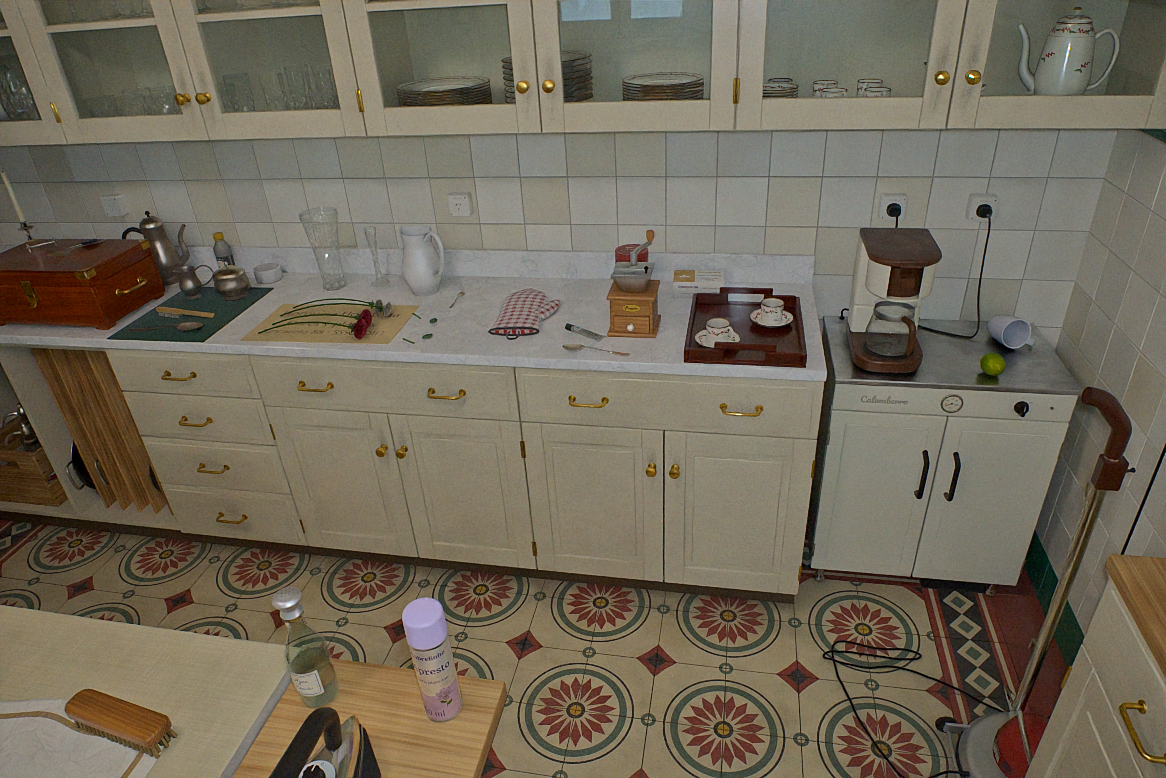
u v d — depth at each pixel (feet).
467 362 6.600
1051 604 4.983
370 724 3.647
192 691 3.825
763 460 6.613
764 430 6.422
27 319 7.589
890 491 7.010
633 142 7.221
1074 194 6.693
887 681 6.810
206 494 8.174
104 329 7.476
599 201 7.582
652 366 6.267
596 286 7.742
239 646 4.071
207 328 7.349
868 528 7.271
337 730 3.261
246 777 3.432
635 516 7.196
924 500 6.996
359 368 6.898
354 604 8.004
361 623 7.767
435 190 7.857
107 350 7.405
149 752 3.491
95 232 8.955
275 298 7.947
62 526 9.384
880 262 6.061
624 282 6.494
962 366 6.584
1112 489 4.420
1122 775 3.794
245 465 7.827
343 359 6.899
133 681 3.897
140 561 8.763
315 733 3.070
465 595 8.036
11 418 9.848
